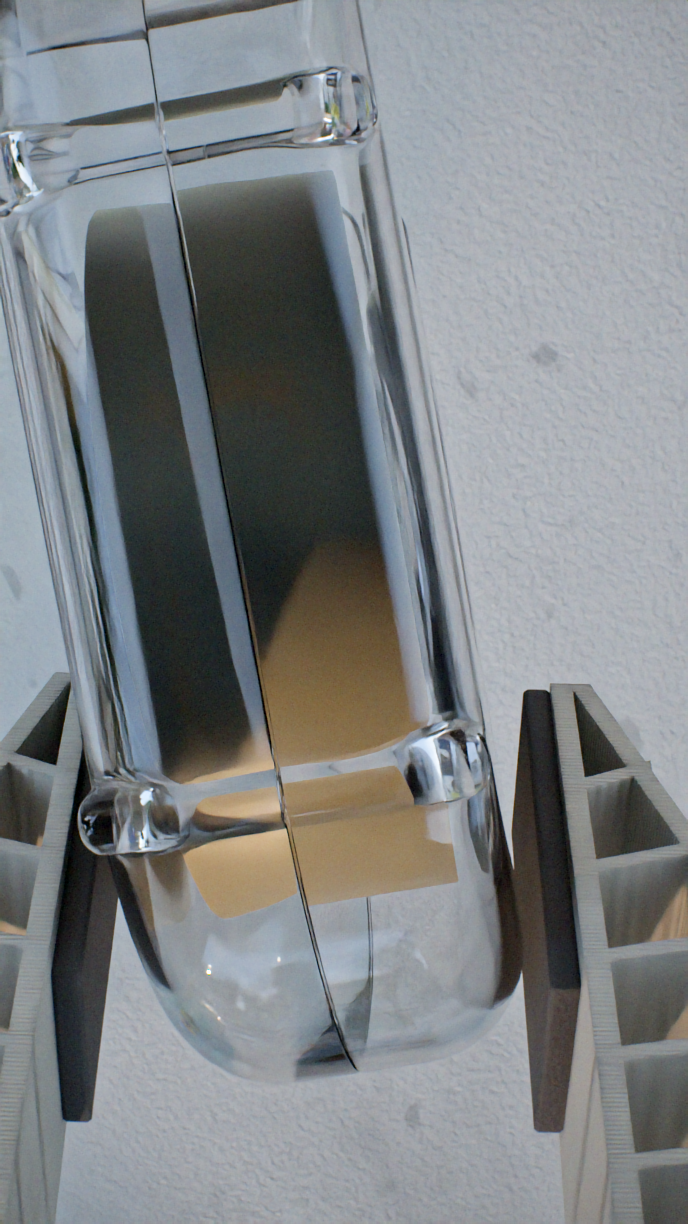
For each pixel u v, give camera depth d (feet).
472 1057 1.257
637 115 1.127
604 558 1.184
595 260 1.146
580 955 0.484
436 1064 1.259
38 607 1.203
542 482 1.175
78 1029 0.489
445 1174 1.276
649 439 1.167
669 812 0.521
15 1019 0.457
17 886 0.509
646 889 0.510
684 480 1.172
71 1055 0.493
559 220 1.142
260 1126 1.273
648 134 1.129
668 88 1.123
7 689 1.215
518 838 0.569
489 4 1.116
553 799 0.531
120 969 1.253
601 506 1.177
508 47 1.121
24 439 1.181
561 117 1.129
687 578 1.185
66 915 0.495
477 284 1.151
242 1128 1.274
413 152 1.136
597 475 1.173
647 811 0.528
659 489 1.174
